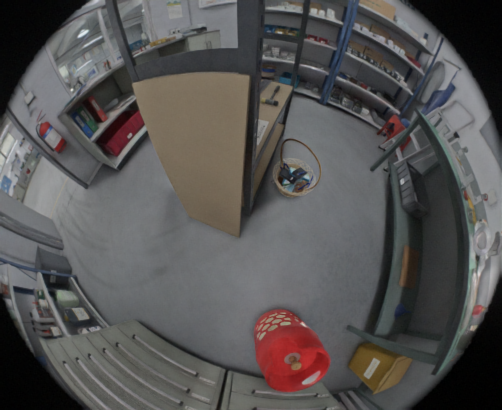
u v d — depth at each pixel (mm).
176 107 313
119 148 1114
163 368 363
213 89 251
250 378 503
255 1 68
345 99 1394
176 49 1040
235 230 870
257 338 547
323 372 274
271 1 577
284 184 1052
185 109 313
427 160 762
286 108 1054
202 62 205
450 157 269
